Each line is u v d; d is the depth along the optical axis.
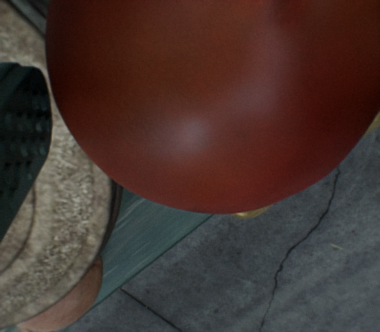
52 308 0.395
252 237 1.154
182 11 0.077
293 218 1.125
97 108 0.091
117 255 0.463
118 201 0.282
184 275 1.215
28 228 0.273
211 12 0.076
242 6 0.075
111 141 0.094
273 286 1.215
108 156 0.098
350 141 0.094
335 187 1.084
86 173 0.261
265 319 1.264
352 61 0.083
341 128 0.089
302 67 0.079
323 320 1.256
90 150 0.103
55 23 0.095
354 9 0.080
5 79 0.103
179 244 1.174
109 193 0.266
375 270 1.178
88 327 1.309
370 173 1.064
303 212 1.117
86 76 0.089
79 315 0.414
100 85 0.088
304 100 0.081
